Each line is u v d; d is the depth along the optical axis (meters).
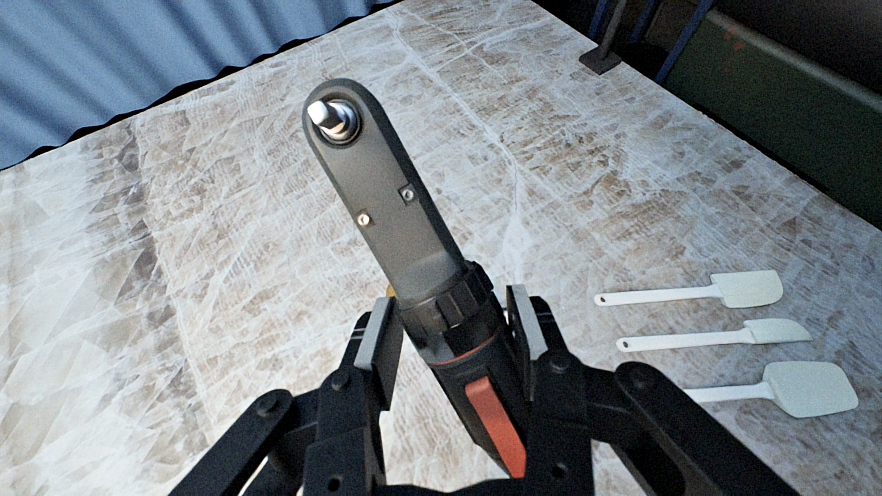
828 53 0.734
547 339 0.103
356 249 0.508
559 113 0.615
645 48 1.445
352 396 0.086
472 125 0.611
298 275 0.493
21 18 0.507
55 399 0.431
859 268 0.461
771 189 0.523
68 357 0.454
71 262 0.520
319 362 0.437
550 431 0.066
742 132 0.933
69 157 0.618
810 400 0.381
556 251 0.492
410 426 0.399
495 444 0.113
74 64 0.574
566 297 0.461
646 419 0.073
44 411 0.425
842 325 0.429
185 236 0.532
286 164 0.589
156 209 0.558
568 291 0.464
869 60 0.692
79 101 0.610
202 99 0.674
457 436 0.392
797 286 0.454
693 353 0.422
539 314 0.114
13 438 0.413
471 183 0.553
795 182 0.527
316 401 0.092
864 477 0.360
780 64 0.793
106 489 0.385
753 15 0.802
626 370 0.083
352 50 0.723
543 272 0.478
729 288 0.446
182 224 0.542
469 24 0.746
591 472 0.059
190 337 0.459
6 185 0.595
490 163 0.570
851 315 0.434
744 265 0.470
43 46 0.542
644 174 0.546
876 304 0.439
